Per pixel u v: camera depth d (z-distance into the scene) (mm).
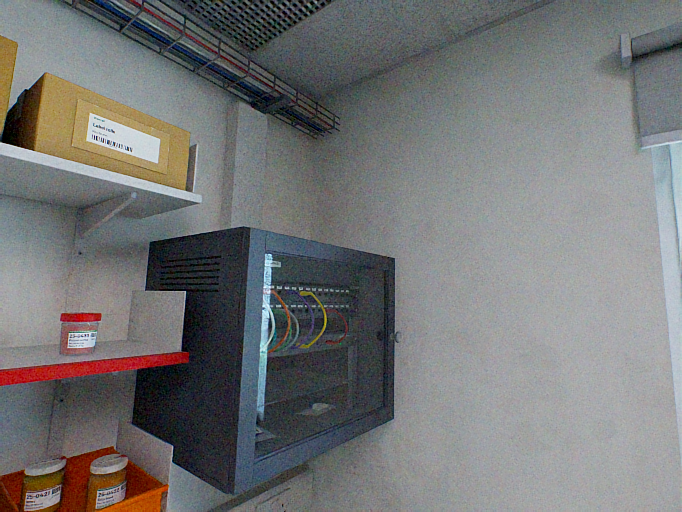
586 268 875
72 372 561
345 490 1214
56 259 798
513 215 993
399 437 1119
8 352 657
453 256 1083
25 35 780
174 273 855
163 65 1019
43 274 779
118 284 893
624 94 871
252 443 673
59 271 801
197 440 719
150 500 649
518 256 972
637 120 849
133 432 804
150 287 922
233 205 1103
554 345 897
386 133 1290
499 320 982
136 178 655
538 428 896
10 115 684
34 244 770
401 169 1233
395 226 1220
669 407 757
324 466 1279
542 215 949
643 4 870
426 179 1170
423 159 1186
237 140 1130
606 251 855
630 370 802
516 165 1004
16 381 509
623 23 890
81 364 571
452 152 1126
